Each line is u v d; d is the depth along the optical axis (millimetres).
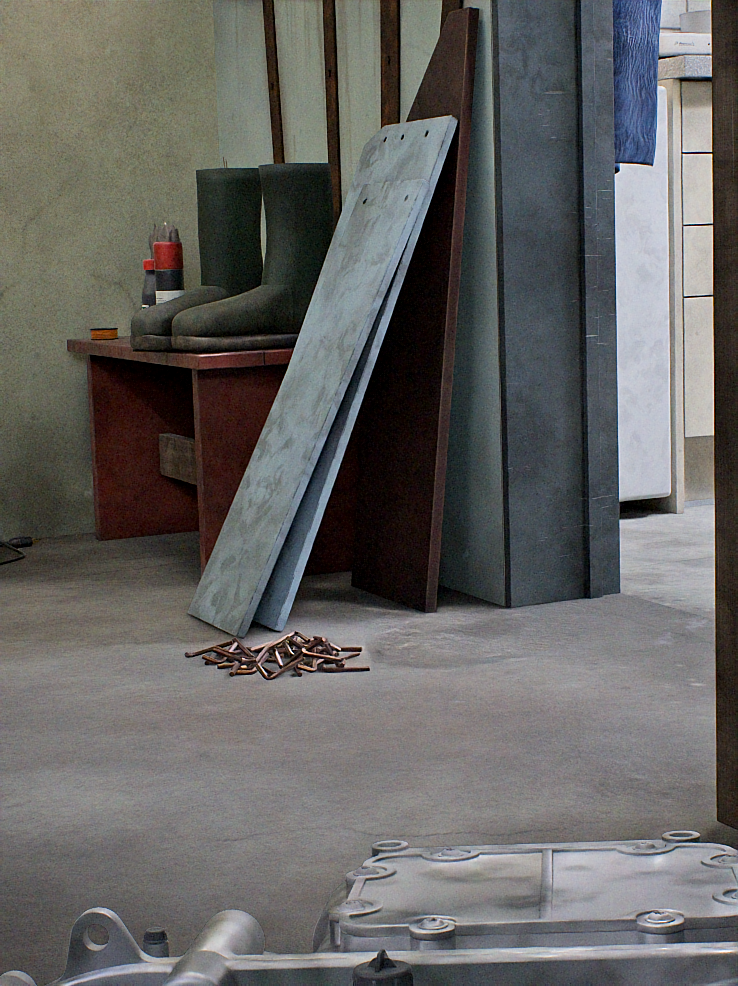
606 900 828
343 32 3090
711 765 1916
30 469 3547
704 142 3534
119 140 3553
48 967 1437
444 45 2717
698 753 1961
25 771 1979
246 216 3080
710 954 751
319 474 2666
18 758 2030
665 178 3482
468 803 1816
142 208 3589
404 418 2808
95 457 3485
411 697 2240
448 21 2707
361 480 2939
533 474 2746
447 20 2710
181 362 2951
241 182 3062
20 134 3466
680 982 752
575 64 2699
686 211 3533
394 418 2838
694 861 891
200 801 1852
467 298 2786
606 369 2783
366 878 890
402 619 2698
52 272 3523
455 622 2665
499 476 2747
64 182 3514
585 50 2691
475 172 2729
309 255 2983
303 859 1668
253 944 821
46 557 3344
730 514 1673
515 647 2492
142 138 3573
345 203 2897
